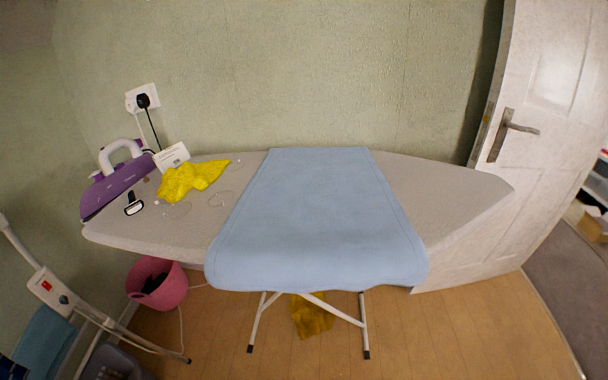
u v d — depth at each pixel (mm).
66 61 310
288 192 330
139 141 427
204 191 342
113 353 434
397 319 847
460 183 350
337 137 578
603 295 556
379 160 445
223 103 510
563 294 715
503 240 716
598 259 799
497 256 799
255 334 778
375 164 421
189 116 527
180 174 344
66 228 440
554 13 204
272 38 413
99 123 499
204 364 629
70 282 415
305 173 390
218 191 341
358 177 371
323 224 260
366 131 565
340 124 554
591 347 373
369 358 684
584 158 447
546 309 684
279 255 210
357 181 358
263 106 521
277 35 409
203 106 511
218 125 551
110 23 298
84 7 224
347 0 359
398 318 851
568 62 267
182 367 592
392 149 598
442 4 341
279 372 649
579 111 341
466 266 824
